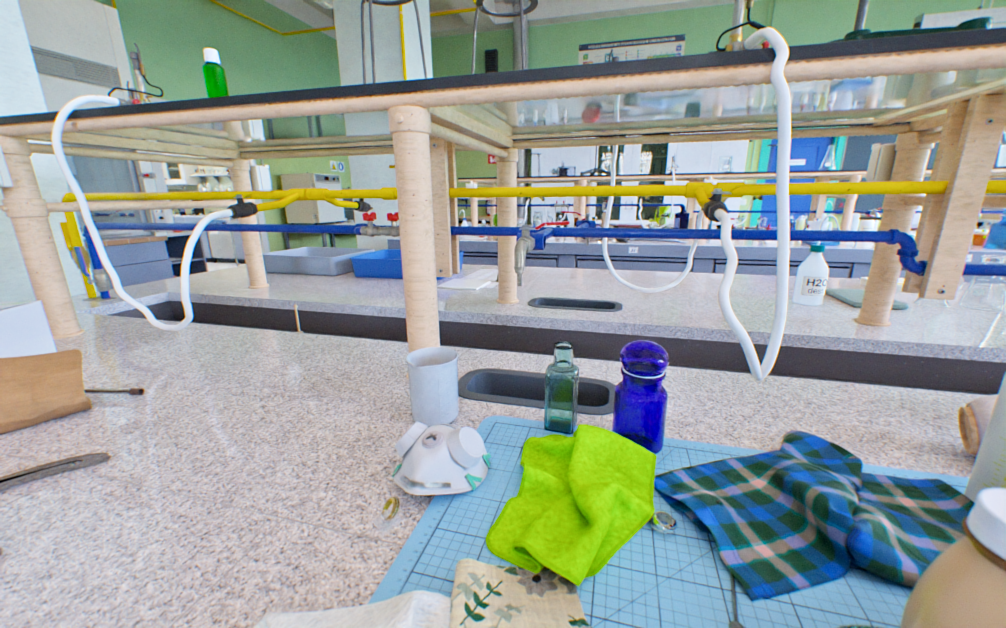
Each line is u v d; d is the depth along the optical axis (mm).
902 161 928
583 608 320
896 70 464
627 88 536
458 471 445
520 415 609
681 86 521
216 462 506
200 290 1466
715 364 1019
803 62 484
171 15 4184
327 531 400
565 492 435
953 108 694
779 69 459
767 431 563
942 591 188
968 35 442
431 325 704
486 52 6252
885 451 517
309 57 6010
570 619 307
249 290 1459
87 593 339
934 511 412
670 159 5731
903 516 390
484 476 468
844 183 742
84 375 761
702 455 507
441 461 438
